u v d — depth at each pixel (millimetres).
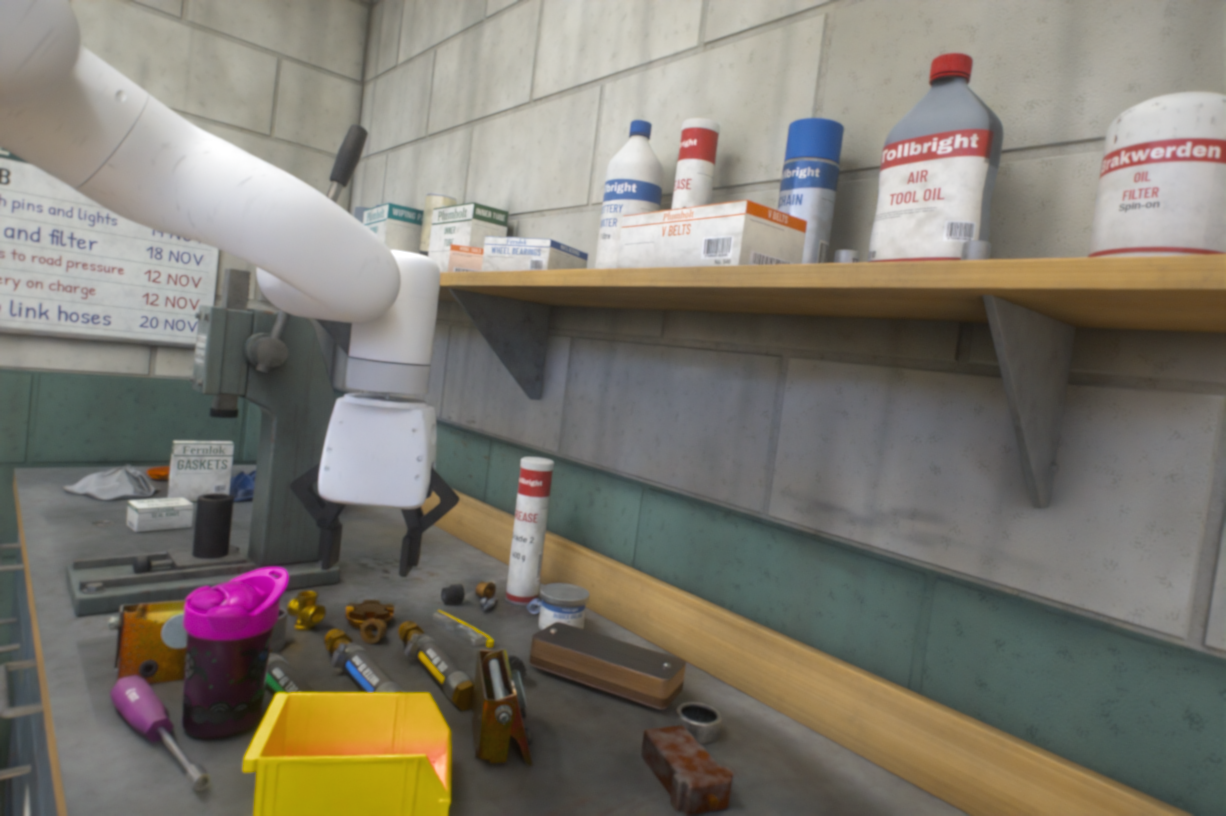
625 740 766
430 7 1757
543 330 1297
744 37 1010
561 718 796
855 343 851
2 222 1560
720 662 944
